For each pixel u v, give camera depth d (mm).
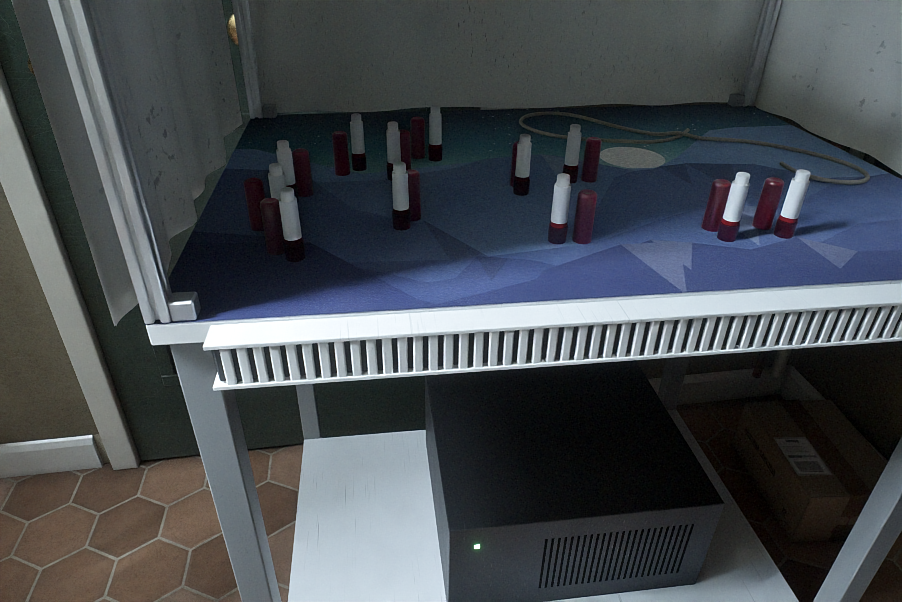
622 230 650
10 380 1387
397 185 619
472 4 971
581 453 1018
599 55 1032
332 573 1051
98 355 1361
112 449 1499
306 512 1157
